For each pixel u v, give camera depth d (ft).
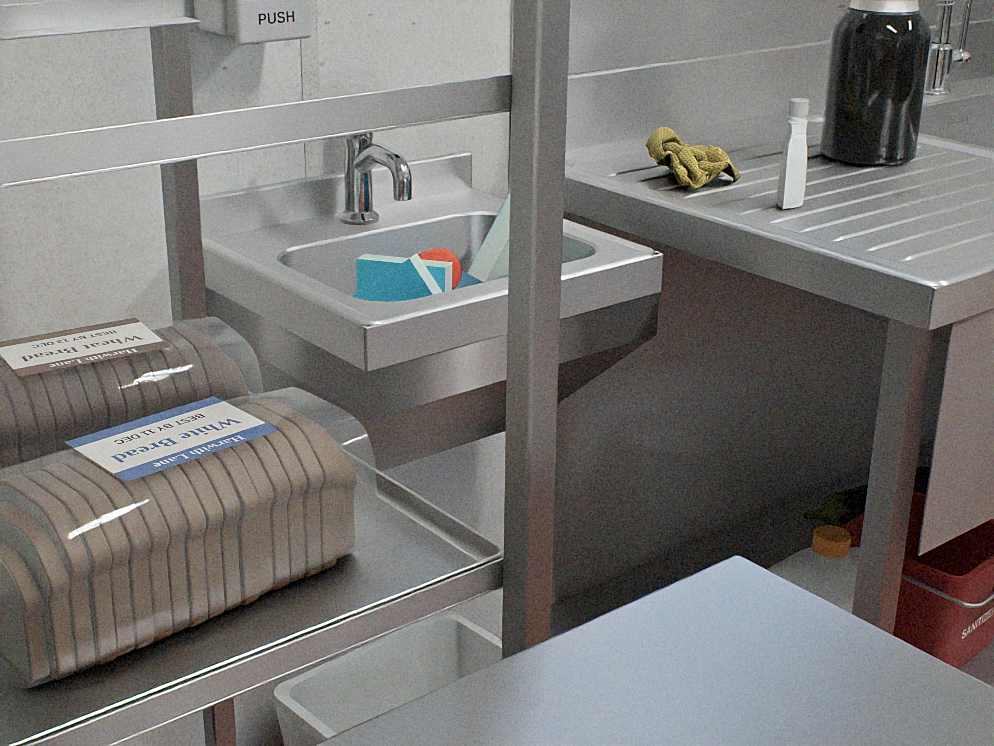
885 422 4.849
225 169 5.206
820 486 8.419
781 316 7.660
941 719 2.356
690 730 2.318
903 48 5.891
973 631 6.482
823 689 2.432
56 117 4.736
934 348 8.772
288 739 5.690
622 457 7.163
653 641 2.564
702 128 6.698
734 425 7.687
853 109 6.025
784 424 7.986
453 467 6.420
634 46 6.327
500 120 5.976
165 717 2.632
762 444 7.909
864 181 5.872
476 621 6.835
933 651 6.371
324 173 5.490
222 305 5.103
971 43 7.935
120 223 5.002
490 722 2.330
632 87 6.342
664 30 6.417
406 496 3.409
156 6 3.746
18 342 3.393
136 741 5.742
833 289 4.844
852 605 5.675
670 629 2.602
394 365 4.476
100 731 2.547
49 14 3.571
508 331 2.883
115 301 5.082
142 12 3.727
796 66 7.024
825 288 4.870
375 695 6.058
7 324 4.847
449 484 6.437
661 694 2.411
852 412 8.398
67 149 2.176
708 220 5.229
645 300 5.145
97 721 2.536
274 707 6.167
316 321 4.581
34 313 4.898
